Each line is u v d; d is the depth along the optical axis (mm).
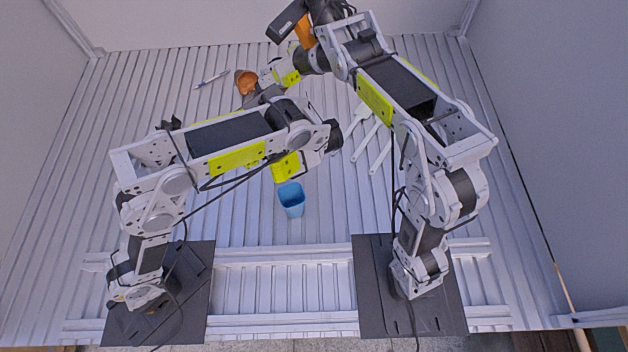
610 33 587
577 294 693
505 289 733
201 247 768
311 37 568
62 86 1051
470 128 357
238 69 1053
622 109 571
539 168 796
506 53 909
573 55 674
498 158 898
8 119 859
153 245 500
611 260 607
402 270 570
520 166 871
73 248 831
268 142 457
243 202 871
